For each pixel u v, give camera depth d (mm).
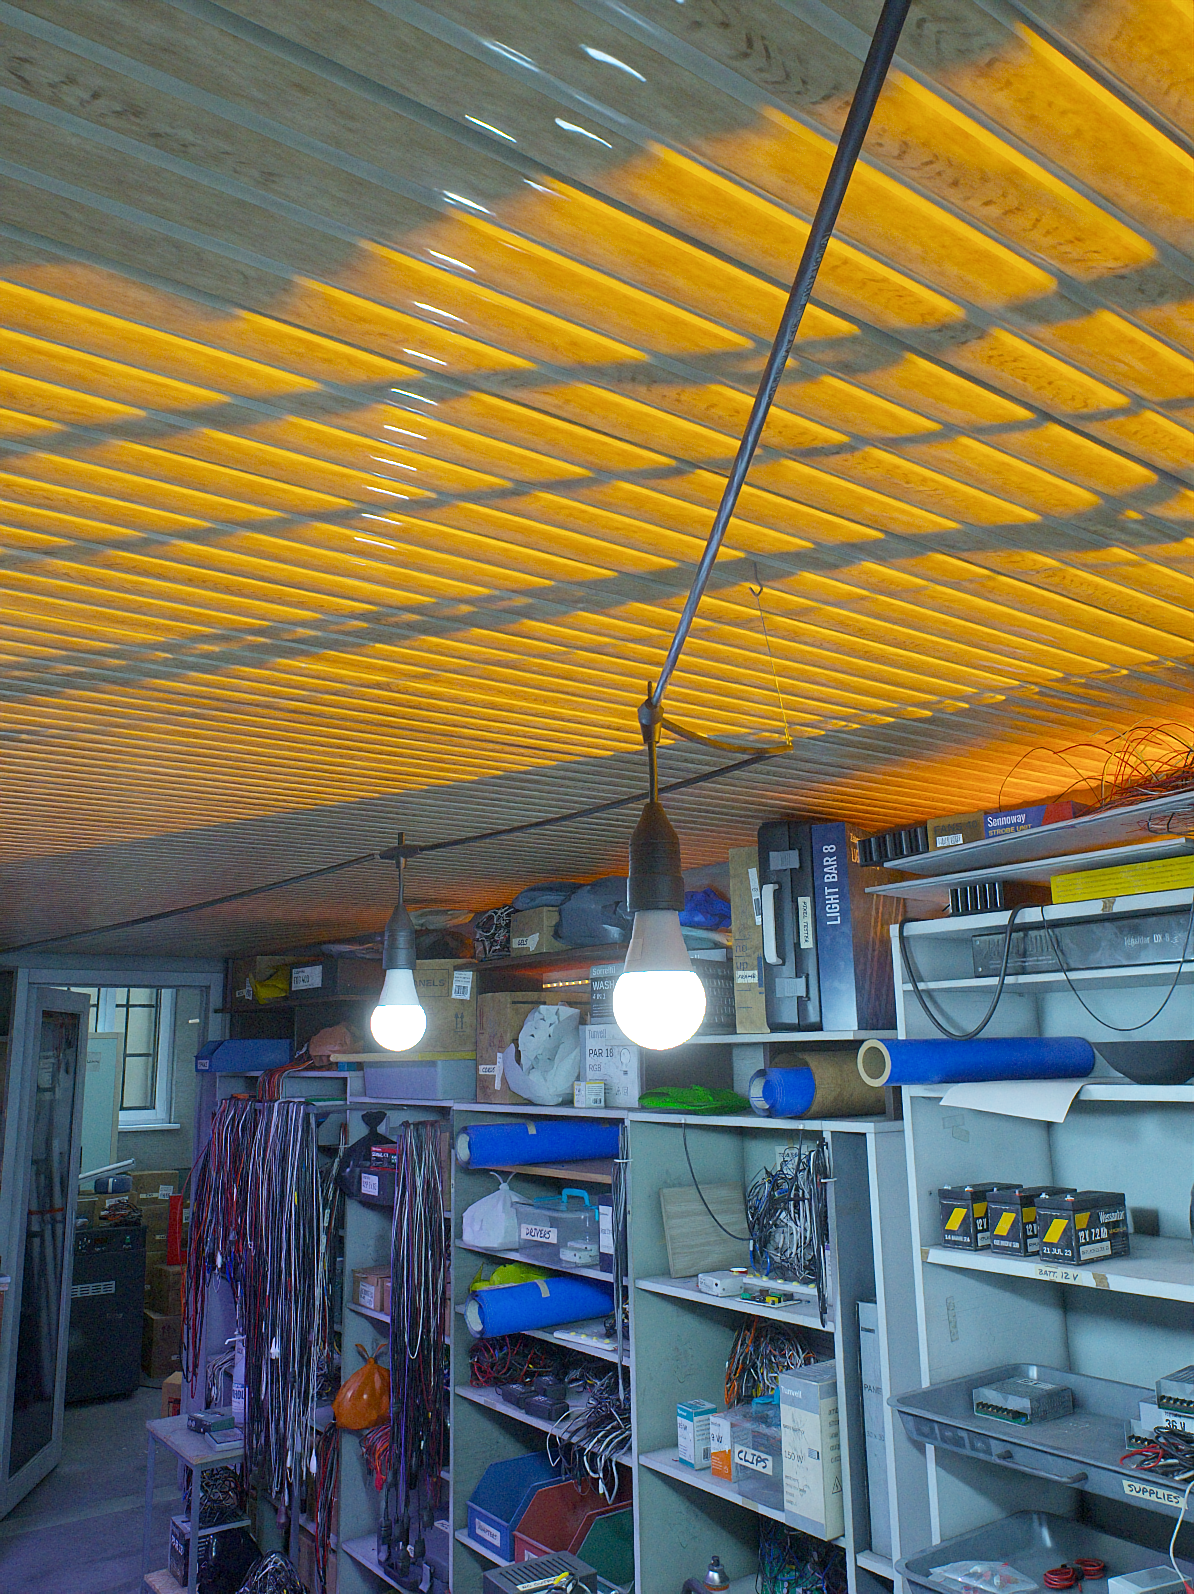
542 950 3093
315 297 780
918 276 773
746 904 2537
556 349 843
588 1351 2802
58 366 850
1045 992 2316
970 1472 2011
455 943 3641
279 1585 3478
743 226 719
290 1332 3545
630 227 720
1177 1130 2101
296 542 1154
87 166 661
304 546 1160
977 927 2014
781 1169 2722
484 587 1274
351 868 3129
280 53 592
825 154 663
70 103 618
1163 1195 2109
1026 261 761
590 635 1421
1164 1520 2046
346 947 4187
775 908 2429
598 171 672
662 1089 2630
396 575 1228
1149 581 1279
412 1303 3200
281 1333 3616
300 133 646
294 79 606
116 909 3882
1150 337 844
